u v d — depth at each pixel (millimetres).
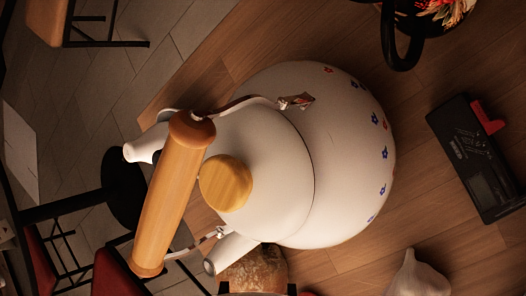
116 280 1403
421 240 386
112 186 2024
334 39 405
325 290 470
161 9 1667
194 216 590
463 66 331
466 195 350
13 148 3228
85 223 2497
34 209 1682
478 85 326
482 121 308
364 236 425
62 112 2424
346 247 442
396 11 285
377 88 387
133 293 1358
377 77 385
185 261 1882
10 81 3048
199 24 1545
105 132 2113
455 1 266
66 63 2289
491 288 345
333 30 403
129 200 2028
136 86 1864
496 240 337
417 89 362
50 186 2780
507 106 313
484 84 323
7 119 3223
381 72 381
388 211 403
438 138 334
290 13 430
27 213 1646
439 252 375
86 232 2517
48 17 1391
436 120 333
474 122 312
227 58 496
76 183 2465
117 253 1476
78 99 2253
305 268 482
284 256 499
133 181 1980
